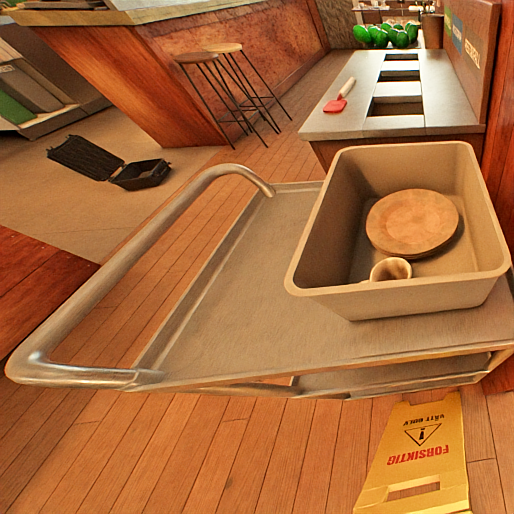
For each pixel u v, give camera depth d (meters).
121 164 1.883
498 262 0.281
